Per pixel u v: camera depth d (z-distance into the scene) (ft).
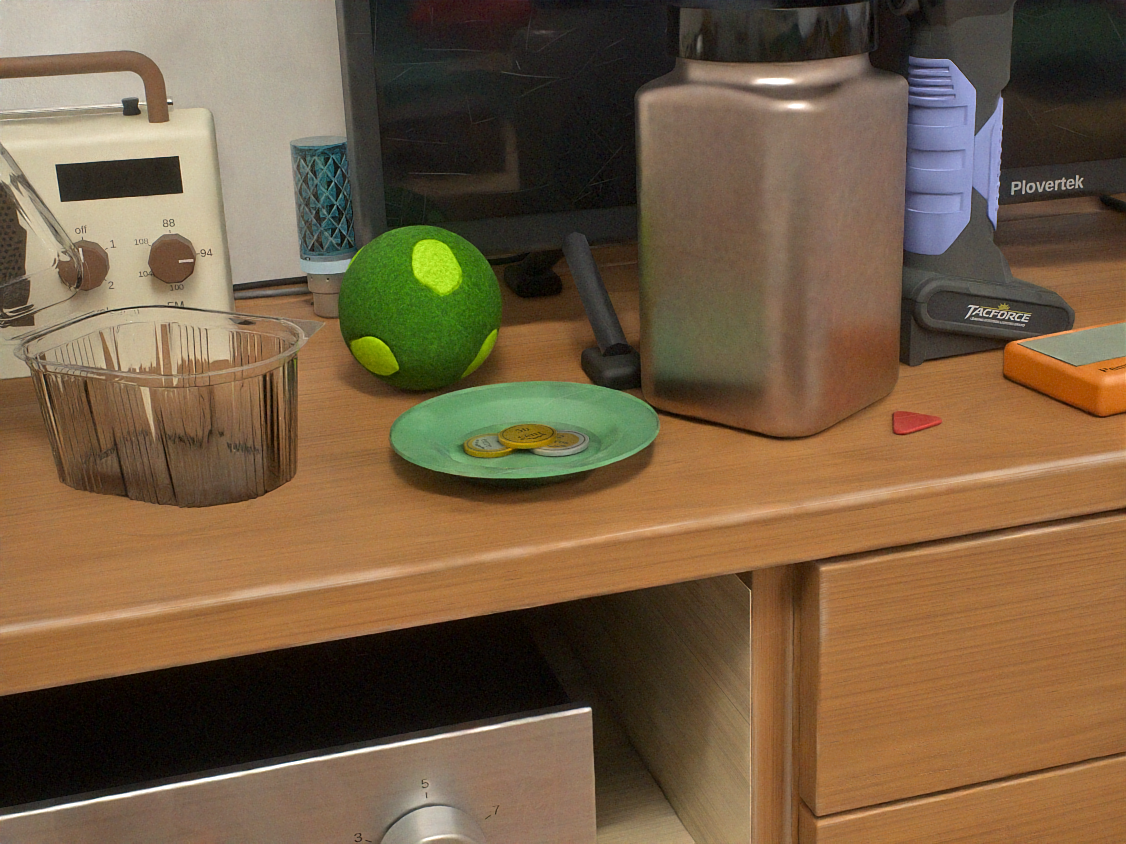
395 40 2.405
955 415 2.214
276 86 2.958
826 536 1.962
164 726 2.089
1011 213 3.365
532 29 2.451
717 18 2.015
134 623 1.741
